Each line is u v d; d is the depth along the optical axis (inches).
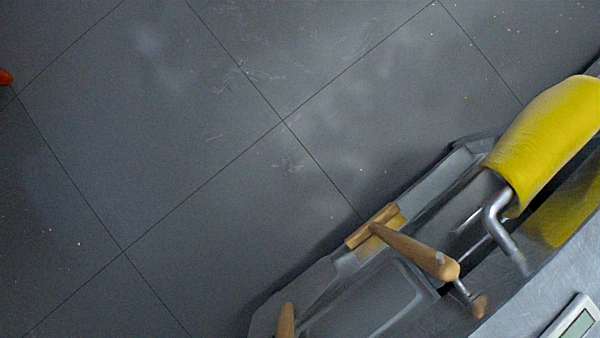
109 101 49.66
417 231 41.68
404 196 43.34
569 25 50.83
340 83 50.05
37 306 48.23
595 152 18.25
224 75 49.96
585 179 16.95
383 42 50.37
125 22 50.19
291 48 50.21
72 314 48.25
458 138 49.86
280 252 48.96
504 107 50.13
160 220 49.00
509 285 14.50
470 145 42.61
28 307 48.20
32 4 50.24
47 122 49.45
